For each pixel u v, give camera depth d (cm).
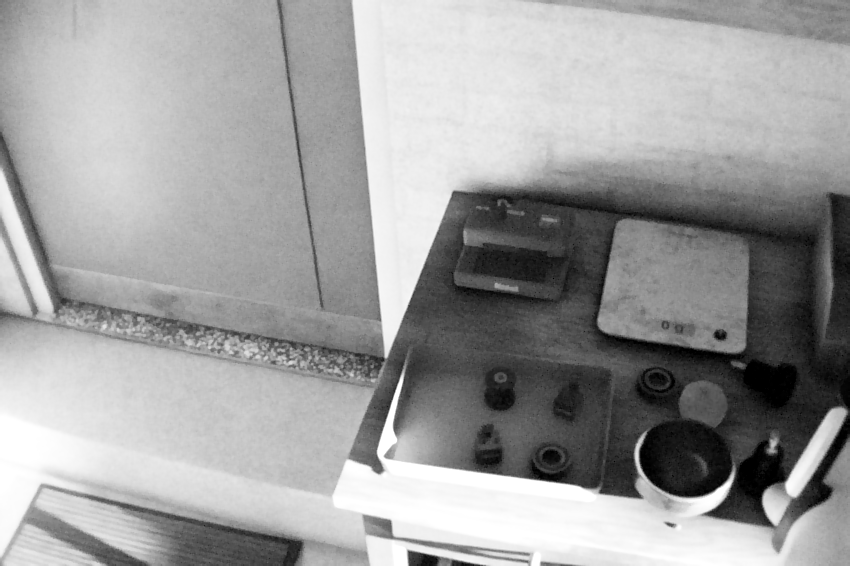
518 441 117.4
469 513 110.7
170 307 203.2
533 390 123.2
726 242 139.4
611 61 133.0
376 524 120.6
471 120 146.1
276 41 151.0
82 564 182.7
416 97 145.9
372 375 193.8
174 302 201.7
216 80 159.3
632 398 121.9
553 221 137.0
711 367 125.0
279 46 151.5
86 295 208.7
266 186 172.4
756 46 125.0
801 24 119.0
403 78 144.2
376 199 164.3
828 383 121.8
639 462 109.8
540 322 132.4
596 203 150.2
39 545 186.3
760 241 142.6
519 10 131.5
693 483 110.5
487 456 114.4
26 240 197.3
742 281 133.3
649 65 131.7
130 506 193.9
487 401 121.3
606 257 141.3
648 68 132.1
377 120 153.2
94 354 203.0
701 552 105.0
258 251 184.2
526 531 108.5
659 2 122.9
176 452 183.4
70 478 199.0
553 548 108.7
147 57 159.6
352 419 188.1
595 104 138.4
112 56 161.3
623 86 135.1
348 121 158.6
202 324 204.1
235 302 196.3
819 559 56.8
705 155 138.9
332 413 189.4
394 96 146.8
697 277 134.3
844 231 134.1
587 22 129.9
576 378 123.3
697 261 136.7
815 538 60.1
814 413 118.3
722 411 114.9
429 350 125.8
